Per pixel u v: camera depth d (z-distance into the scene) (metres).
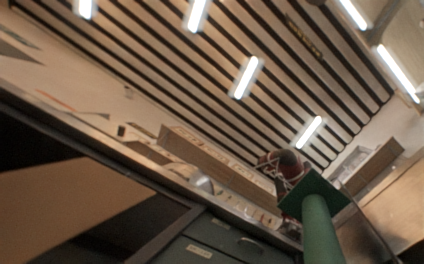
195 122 2.222
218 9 1.670
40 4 1.682
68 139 0.501
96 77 1.746
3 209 0.305
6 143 0.524
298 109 2.143
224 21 1.715
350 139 2.344
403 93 1.217
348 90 2.076
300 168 0.831
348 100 2.091
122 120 1.508
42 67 1.359
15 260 0.275
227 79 1.975
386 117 1.856
